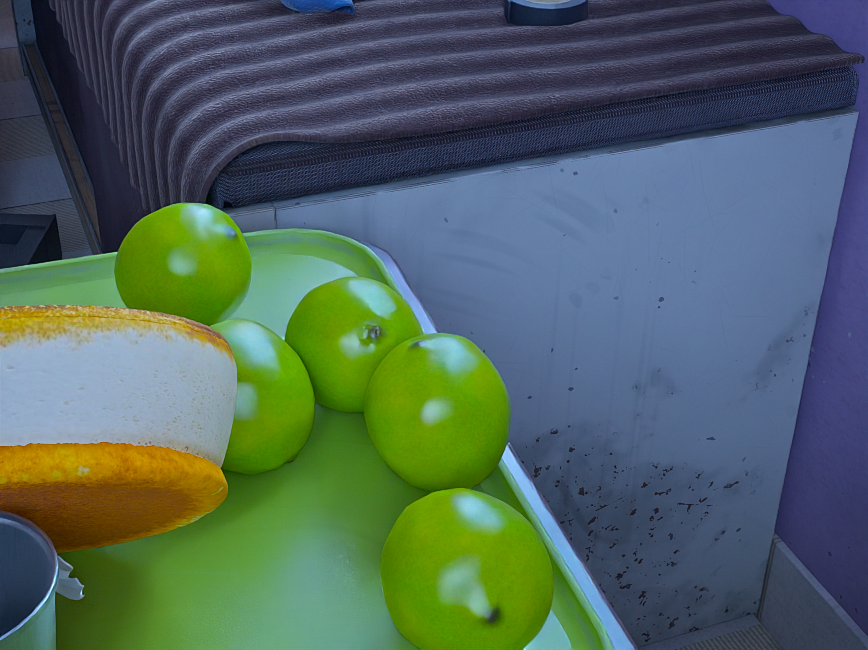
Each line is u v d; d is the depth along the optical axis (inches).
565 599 22.03
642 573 46.28
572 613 21.78
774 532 48.46
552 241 37.41
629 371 41.08
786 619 48.31
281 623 21.69
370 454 25.32
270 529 23.55
